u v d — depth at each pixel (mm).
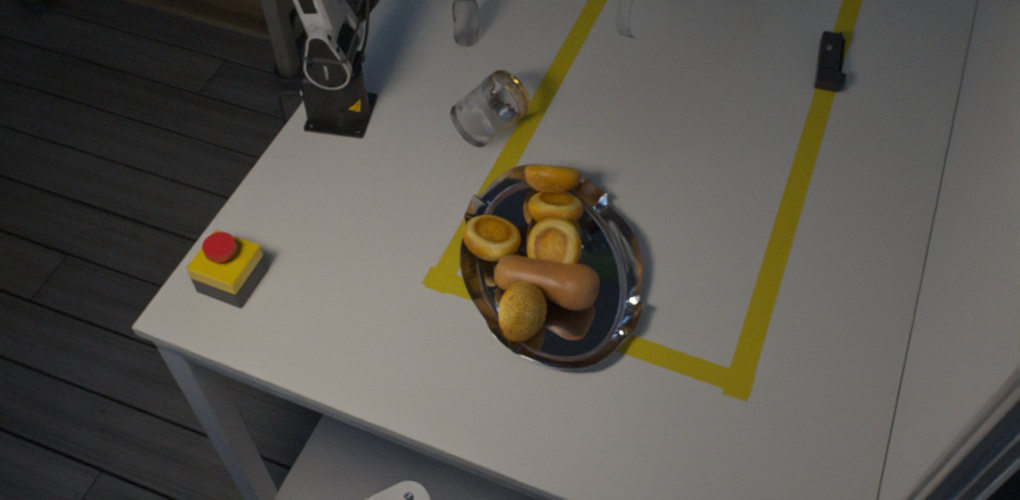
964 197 1138
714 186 1317
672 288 1218
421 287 1221
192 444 1992
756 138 1370
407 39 1497
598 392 1132
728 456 1083
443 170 1337
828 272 1232
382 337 1178
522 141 1368
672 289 1217
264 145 2485
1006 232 902
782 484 1063
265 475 1610
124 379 2083
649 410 1118
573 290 1148
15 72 2651
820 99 1414
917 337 1133
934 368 1000
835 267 1236
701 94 1422
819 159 1345
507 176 1313
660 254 1250
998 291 861
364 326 1187
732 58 1467
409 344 1172
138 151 2475
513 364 1155
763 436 1097
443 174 1333
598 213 1283
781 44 1485
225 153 2470
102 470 1967
